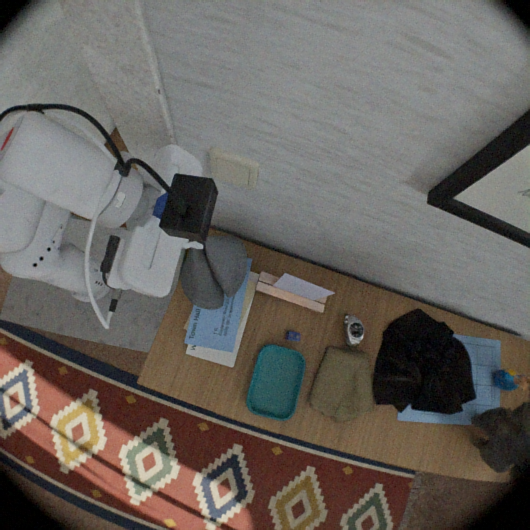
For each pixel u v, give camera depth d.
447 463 0.637
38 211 0.308
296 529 1.206
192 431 1.292
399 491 1.296
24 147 0.232
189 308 0.684
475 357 0.719
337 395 0.644
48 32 0.990
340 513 1.245
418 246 0.525
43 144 0.243
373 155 0.358
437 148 0.312
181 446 1.267
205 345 0.653
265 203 0.565
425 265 0.585
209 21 0.260
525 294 0.547
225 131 0.407
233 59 0.294
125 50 0.301
